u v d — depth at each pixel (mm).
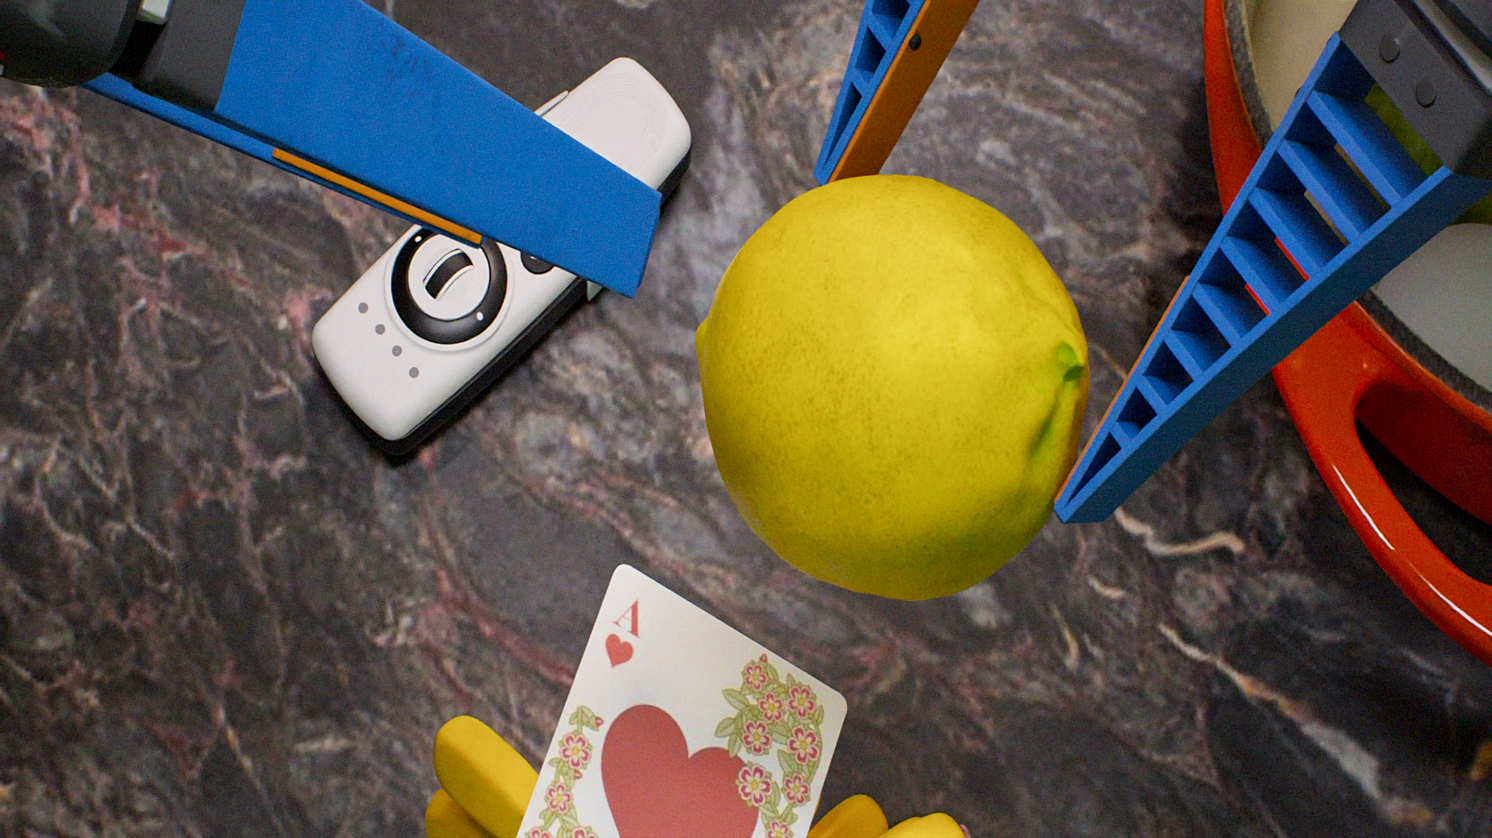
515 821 818
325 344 936
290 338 956
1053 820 897
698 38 1001
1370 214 719
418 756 903
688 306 962
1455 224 945
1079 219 976
